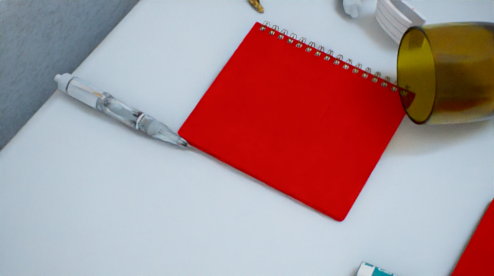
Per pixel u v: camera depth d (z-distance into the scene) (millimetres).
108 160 686
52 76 951
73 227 658
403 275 624
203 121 688
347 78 700
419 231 640
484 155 669
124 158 686
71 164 686
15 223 662
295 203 658
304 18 745
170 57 732
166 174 676
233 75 708
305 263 633
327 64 708
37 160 689
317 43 731
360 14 744
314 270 630
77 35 953
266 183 665
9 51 861
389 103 687
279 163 667
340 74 703
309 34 736
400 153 674
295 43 720
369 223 646
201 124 687
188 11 756
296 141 675
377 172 667
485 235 627
